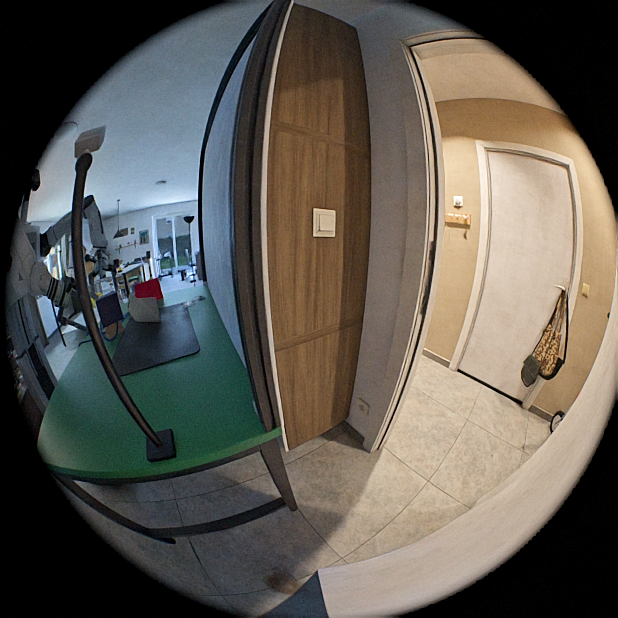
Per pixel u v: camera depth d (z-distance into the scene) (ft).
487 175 2.844
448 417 3.383
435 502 1.658
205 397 1.112
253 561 0.881
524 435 1.987
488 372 3.937
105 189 5.404
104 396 0.786
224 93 1.177
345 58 1.055
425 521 1.378
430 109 1.097
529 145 1.295
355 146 1.694
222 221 1.243
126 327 1.857
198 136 5.166
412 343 2.049
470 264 4.070
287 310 1.876
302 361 2.197
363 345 2.719
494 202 3.011
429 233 1.602
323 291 2.064
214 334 1.935
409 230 1.732
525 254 2.659
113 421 0.645
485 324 3.979
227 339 1.857
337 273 2.102
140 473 0.466
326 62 1.014
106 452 0.413
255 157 0.510
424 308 1.948
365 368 2.763
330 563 0.966
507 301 3.336
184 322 2.134
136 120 2.145
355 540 1.338
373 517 1.695
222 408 1.050
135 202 10.808
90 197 1.204
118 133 2.088
